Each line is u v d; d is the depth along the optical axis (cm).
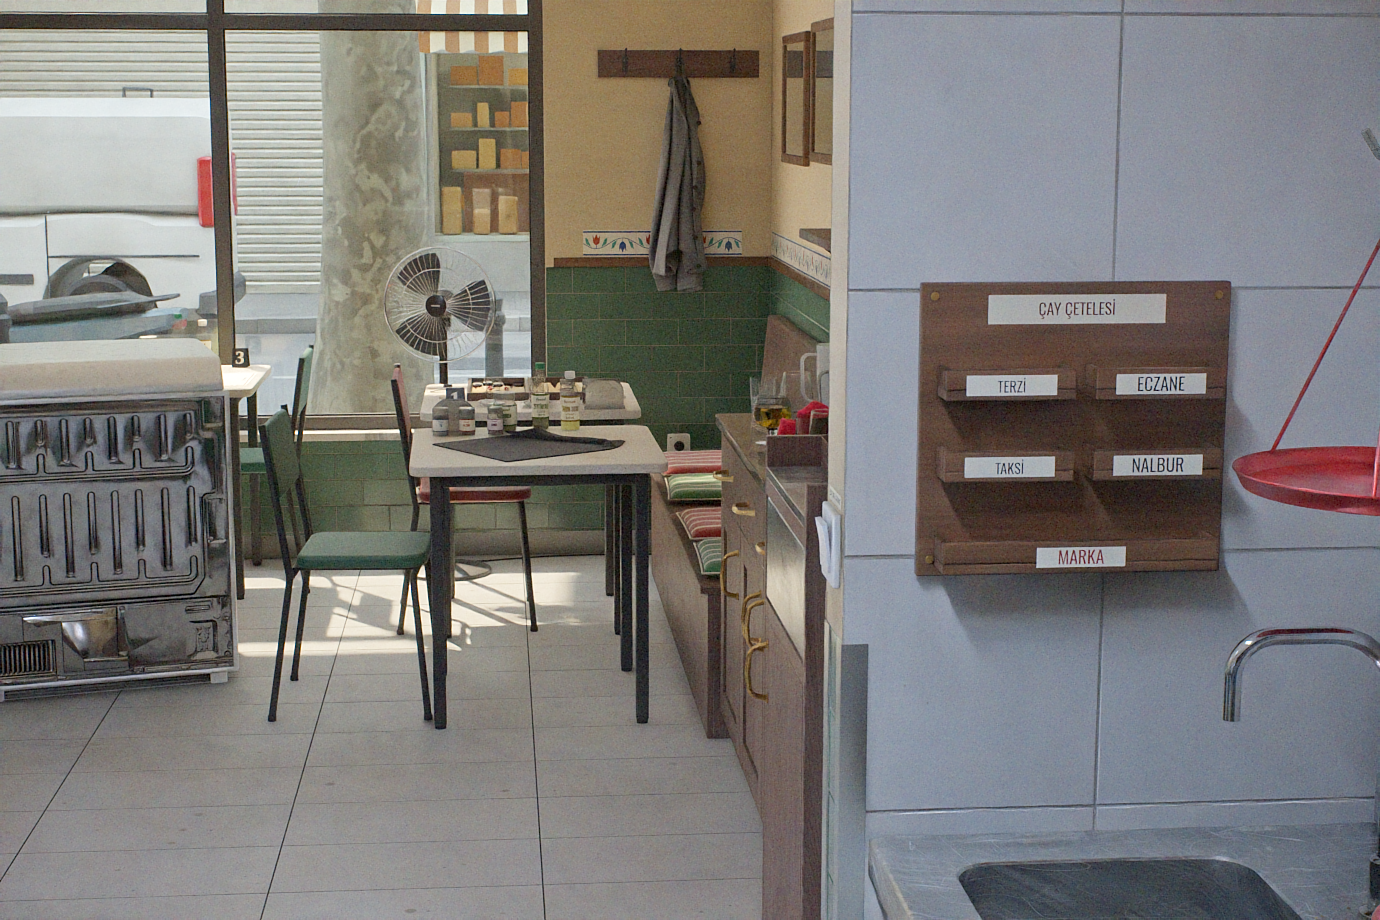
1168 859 238.2
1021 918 237.4
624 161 799.4
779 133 780.8
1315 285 240.5
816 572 370.0
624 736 584.9
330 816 518.9
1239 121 236.6
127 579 623.0
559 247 802.6
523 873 480.6
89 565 618.3
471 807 525.7
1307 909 222.6
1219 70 235.5
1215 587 245.5
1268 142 237.3
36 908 459.3
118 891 469.2
